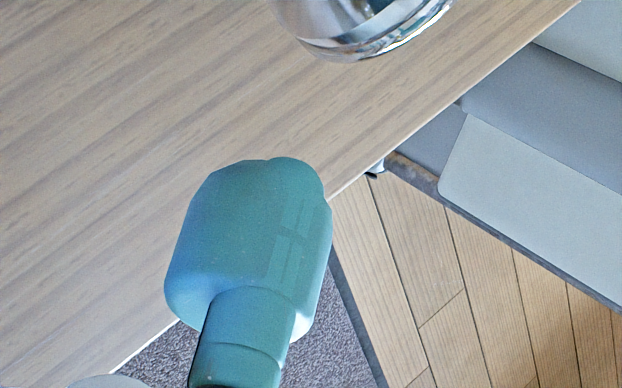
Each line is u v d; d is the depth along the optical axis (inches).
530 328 90.11
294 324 6.27
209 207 6.25
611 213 47.44
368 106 11.38
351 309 71.08
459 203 52.81
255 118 10.31
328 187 11.50
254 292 5.96
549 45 50.41
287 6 7.83
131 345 10.47
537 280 87.30
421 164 59.78
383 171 63.26
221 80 9.80
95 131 9.07
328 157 11.29
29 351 9.60
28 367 9.67
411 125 12.02
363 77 11.12
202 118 9.84
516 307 86.82
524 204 50.39
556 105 49.04
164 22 9.07
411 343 78.22
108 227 9.62
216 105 9.89
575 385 101.52
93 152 9.15
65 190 9.11
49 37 8.37
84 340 10.01
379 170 62.99
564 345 96.07
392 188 68.61
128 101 9.17
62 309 9.66
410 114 11.92
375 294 72.40
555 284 89.78
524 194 50.45
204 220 6.21
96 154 9.18
